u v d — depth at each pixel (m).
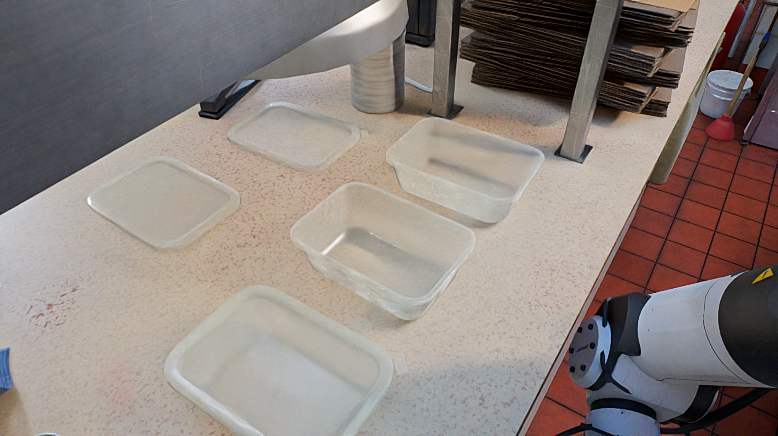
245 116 0.841
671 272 2.176
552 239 0.631
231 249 0.627
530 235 0.636
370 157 0.756
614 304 0.577
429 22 0.973
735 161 2.714
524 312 0.553
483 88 0.894
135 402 0.486
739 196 2.515
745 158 2.734
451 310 0.557
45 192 0.710
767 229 2.350
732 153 2.764
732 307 0.407
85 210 0.682
